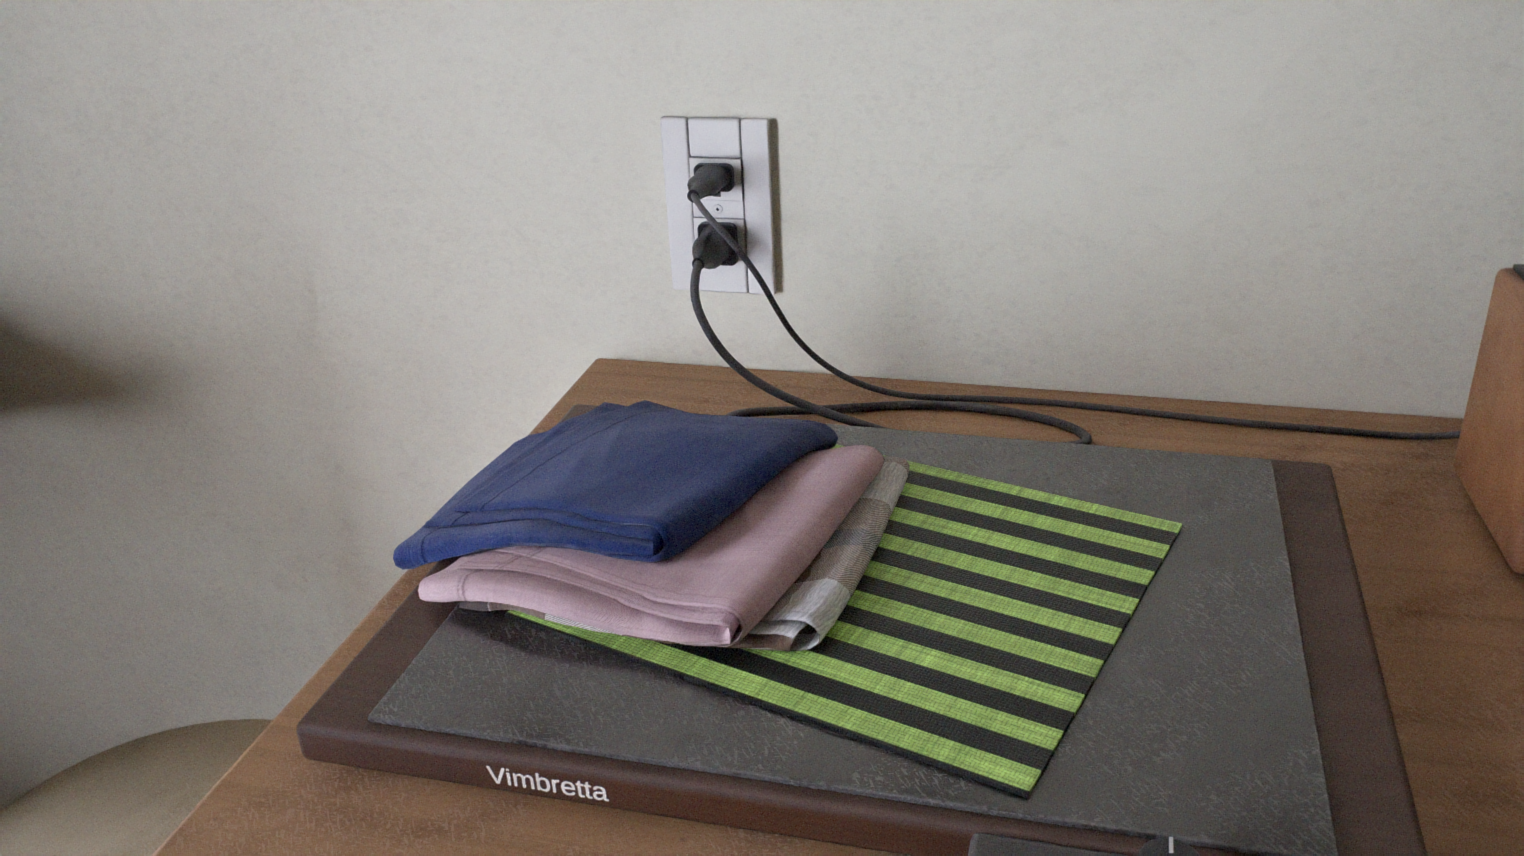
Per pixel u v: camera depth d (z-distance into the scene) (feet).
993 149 2.543
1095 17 2.388
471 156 2.838
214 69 2.904
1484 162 2.331
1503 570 2.069
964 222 2.624
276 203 3.021
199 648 3.770
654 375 2.868
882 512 2.041
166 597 3.709
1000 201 2.586
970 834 1.507
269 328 3.188
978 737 1.616
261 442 3.359
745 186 2.688
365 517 3.383
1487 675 1.843
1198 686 1.696
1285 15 2.306
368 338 3.126
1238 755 1.578
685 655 1.790
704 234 2.672
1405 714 1.778
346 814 1.694
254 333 3.206
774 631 1.775
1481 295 2.434
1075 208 2.554
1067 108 2.473
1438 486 2.306
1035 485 2.174
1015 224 2.599
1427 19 2.253
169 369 3.327
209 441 3.403
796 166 2.661
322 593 3.545
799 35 2.540
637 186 2.770
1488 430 2.140
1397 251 2.437
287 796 1.729
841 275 2.743
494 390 3.100
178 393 3.356
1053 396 2.690
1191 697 1.677
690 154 2.695
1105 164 2.502
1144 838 1.478
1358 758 1.578
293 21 2.802
